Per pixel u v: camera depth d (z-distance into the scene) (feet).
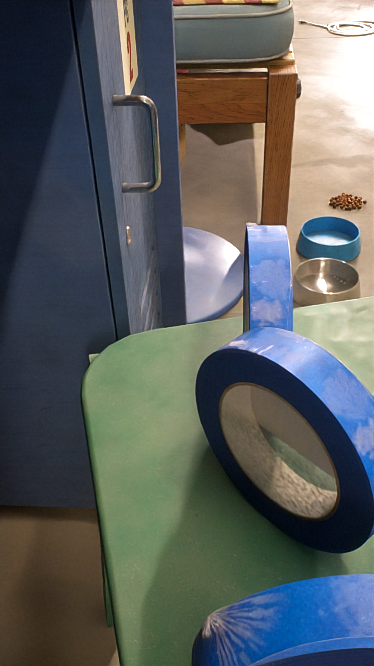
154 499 1.233
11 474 2.640
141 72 2.276
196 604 1.066
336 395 0.911
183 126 5.670
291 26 4.011
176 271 2.923
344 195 5.090
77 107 1.633
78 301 2.035
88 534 2.810
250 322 1.145
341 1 10.144
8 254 1.938
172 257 2.876
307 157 5.717
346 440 0.898
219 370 1.075
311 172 5.482
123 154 1.930
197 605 1.064
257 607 0.694
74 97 1.617
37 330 2.126
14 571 2.686
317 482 1.001
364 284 4.182
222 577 1.102
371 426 0.912
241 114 4.213
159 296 2.930
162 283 2.972
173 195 2.678
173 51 2.311
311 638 0.638
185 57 4.026
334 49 8.187
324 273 4.272
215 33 3.911
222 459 1.214
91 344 2.149
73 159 1.725
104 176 1.756
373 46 8.222
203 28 3.902
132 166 2.104
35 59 1.564
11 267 1.968
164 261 2.893
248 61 4.020
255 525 1.179
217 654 0.703
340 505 0.983
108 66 1.685
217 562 1.124
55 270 1.964
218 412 1.143
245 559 1.126
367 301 1.697
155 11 2.229
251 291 1.151
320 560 1.119
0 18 1.509
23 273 1.980
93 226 1.855
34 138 1.695
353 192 5.172
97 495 1.252
